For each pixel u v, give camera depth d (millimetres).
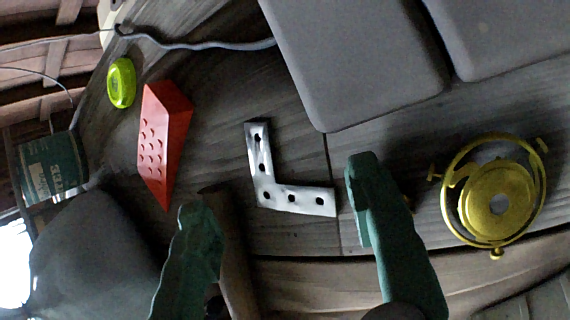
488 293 115
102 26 559
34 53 758
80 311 213
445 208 115
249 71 166
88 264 246
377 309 58
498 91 92
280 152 171
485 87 96
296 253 189
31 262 231
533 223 93
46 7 565
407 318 52
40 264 232
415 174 128
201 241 116
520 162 93
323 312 193
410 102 59
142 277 270
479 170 95
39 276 218
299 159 165
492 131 97
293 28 67
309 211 166
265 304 231
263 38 153
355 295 171
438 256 131
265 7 70
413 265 69
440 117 113
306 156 161
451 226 115
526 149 90
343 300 178
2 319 161
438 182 122
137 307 250
